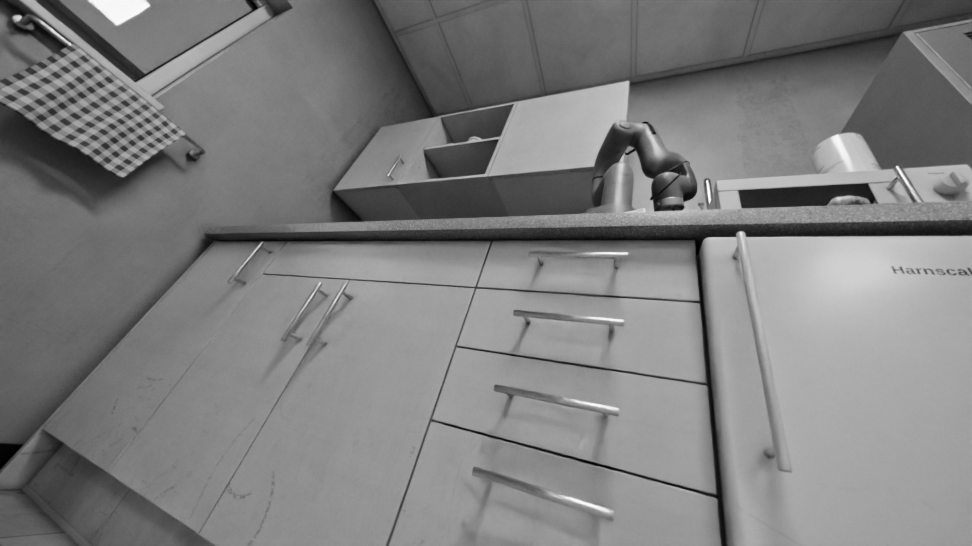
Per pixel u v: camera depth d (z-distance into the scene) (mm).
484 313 657
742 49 1759
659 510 400
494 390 514
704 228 580
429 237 843
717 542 369
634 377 498
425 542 457
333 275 888
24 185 880
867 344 401
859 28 1577
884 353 391
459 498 476
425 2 1933
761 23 1648
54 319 933
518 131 1499
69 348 960
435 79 2343
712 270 520
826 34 1625
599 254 601
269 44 1444
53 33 862
